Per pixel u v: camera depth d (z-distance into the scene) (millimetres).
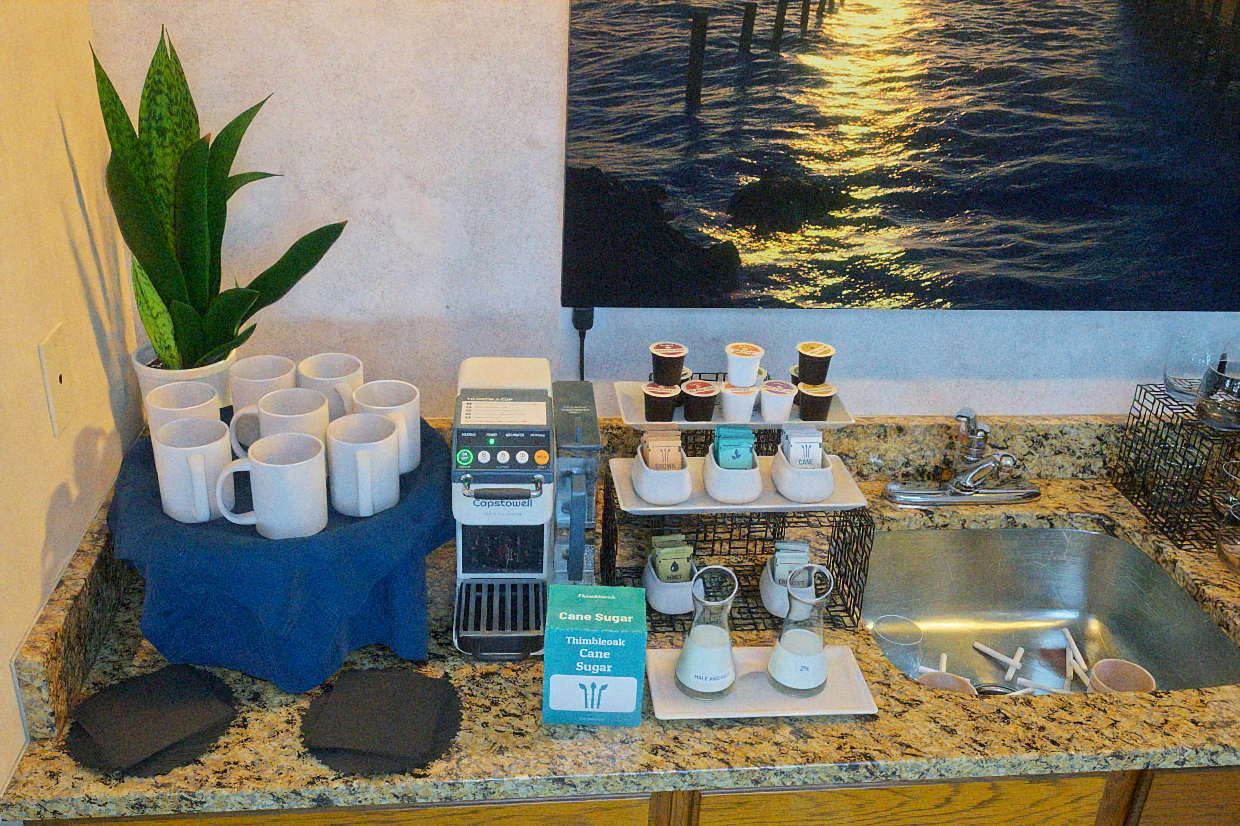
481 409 1356
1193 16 1559
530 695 1328
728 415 1516
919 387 1803
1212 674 1586
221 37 1466
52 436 1302
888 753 1271
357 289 1630
